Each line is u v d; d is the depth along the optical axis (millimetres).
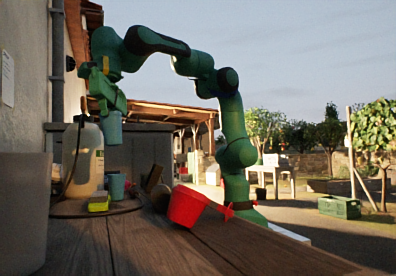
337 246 2869
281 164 6066
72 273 372
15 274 350
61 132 1762
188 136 17679
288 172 9681
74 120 1152
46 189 398
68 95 3273
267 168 6252
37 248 380
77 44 3639
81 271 377
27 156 358
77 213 789
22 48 1275
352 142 4890
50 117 2014
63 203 981
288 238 498
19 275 354
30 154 363
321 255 410
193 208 557
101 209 796
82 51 3865
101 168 1158
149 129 1924
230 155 1108
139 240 513
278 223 3895
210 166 9602
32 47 1473
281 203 5469
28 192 363
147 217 710
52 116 1892
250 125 8436
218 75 1055
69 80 3405
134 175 1882
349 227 3580
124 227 614
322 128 9639
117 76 843
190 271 368
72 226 636
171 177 1967
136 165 1891
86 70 784
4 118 1021
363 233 3299
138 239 520
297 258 401
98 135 1150
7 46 1062
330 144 9304
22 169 352
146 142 1926
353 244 2916
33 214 371
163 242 497
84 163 1098
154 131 1973
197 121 11377
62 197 1029
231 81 1050
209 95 1137
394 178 7919
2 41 1007
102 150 1174
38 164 378
